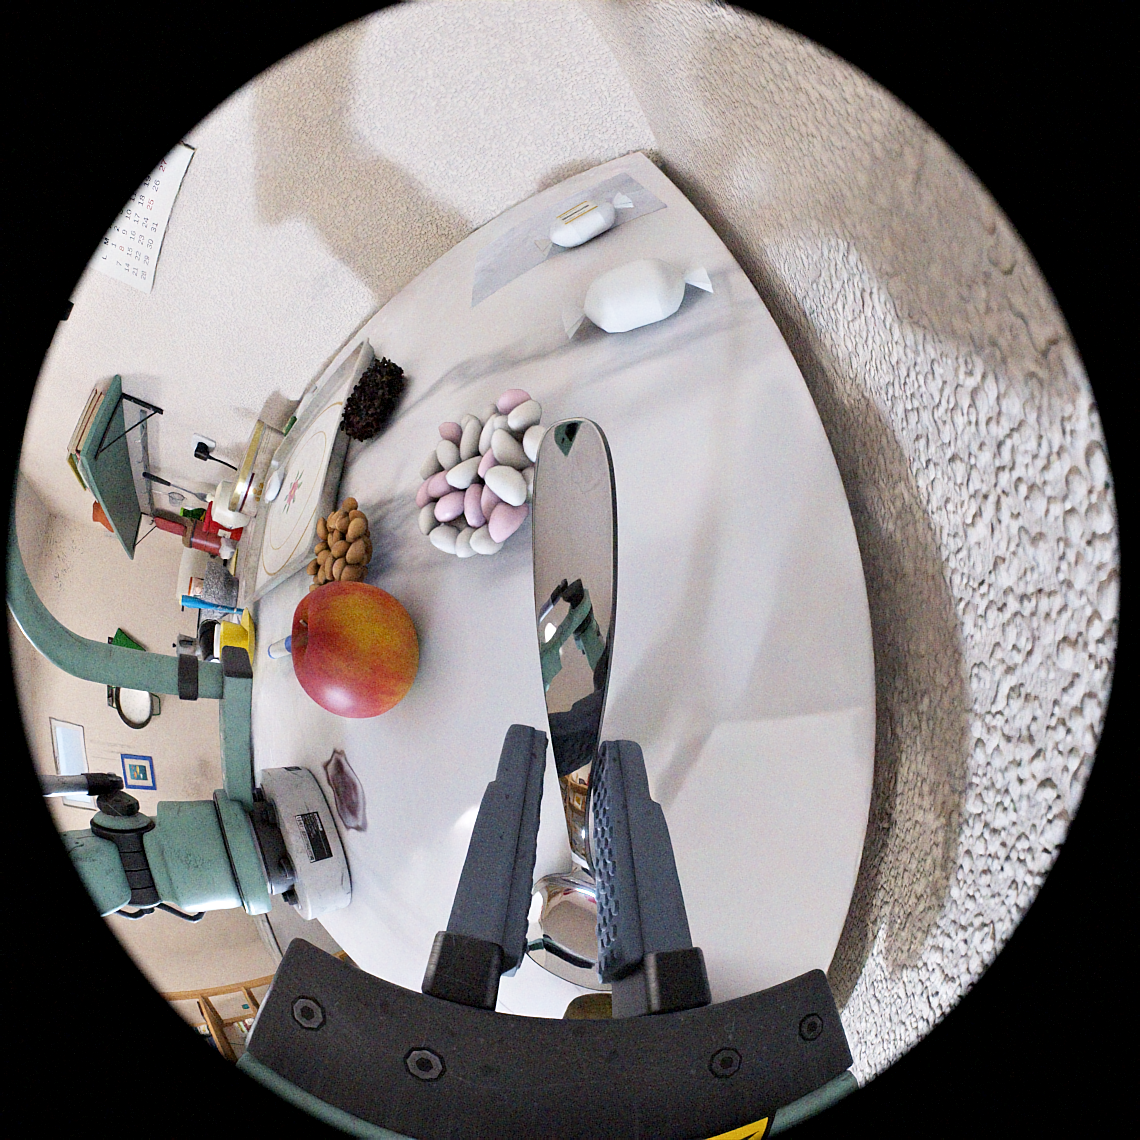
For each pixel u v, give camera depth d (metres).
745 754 0.094
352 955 0.181
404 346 0.274
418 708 0.167
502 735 0.139
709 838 0.092
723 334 0.121
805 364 0.138
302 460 0.371
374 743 0.184
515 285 0.204
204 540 0.633
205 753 1.130
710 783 0.097
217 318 0.263
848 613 0.085
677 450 0.124
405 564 0.193
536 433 0.119
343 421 0.246
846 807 0.071
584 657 0.073
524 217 0.238
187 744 1.029
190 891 0.069
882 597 0.104
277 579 0.290
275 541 0.375
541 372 0.168
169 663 0.116
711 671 0.105
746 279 0.118
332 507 0.262
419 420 0.219
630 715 0.115
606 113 0.151
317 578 0.204
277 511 0.402
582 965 0.092
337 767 0.205
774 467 0.105
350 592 0.133
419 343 0.257
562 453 0.069
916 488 0.067
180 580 0.626
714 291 0.126
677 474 0.123
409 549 0.193
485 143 0.183
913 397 0.056
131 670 0.085
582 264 0.175
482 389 0.190
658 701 0.112
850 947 0.063
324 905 0.156
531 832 0.055
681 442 0.124
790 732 0.088
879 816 0.085
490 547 0.129
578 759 0.077
